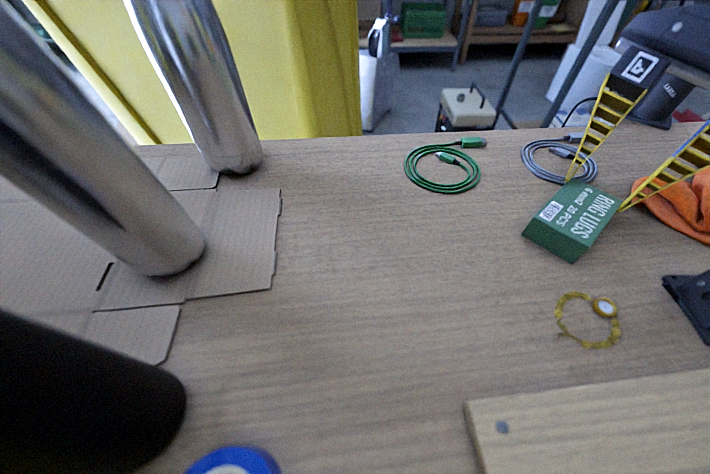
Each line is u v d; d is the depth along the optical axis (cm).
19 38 11.9
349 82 100.1
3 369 8.9
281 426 18.4
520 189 32.3
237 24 62.9
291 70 68.0
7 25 11.6
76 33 69.5
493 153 36.1
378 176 32.8
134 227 18.7
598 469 16.5
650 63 22.8
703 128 22.7
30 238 25.9
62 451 11.1
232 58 24.3
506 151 36.4
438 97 226.6
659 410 18.4
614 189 32.8
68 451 11.3
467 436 18.4
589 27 190.1
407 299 23.9
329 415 18.8
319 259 25.9
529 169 34.2
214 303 23.1
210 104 24.7
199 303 23.1
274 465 16.6
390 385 20.0
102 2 63.1
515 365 21.0
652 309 24.0
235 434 18.0
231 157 29.1
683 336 22.7
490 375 20.6
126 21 65.6
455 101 160.1
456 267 25.9
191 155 33.9
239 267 24.8
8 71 11.7
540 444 17.2
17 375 9.2
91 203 16.3
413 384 20.1
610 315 23.0
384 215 29.3
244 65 70.2
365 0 217.0
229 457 15.7
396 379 20.2
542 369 20.9
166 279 23.9
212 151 28.3
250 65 70.0
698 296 22.6
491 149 36.5
